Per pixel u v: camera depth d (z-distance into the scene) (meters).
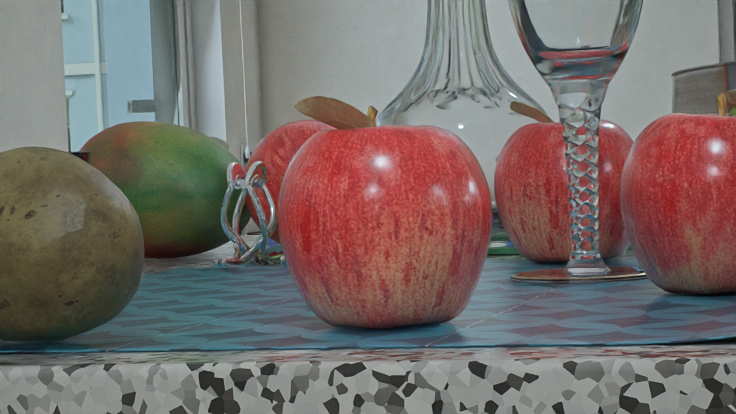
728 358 0.626
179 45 5.386
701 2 5.374
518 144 1.067
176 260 1.286
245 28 5.620
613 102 5.451
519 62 5.517
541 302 0.844
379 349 0.693
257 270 1.129
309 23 5.677
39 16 4.369
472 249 0.743
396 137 0.737
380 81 5.628
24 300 0.720
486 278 0.995
